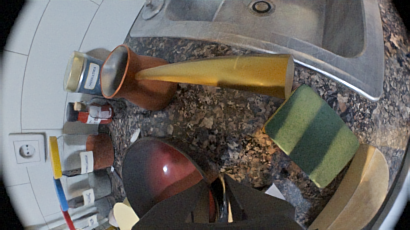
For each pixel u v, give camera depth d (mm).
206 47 175
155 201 143
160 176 165
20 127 97
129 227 148
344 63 104
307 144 98
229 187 77
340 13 148
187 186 163
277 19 287
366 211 62
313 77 123
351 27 117
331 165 87
